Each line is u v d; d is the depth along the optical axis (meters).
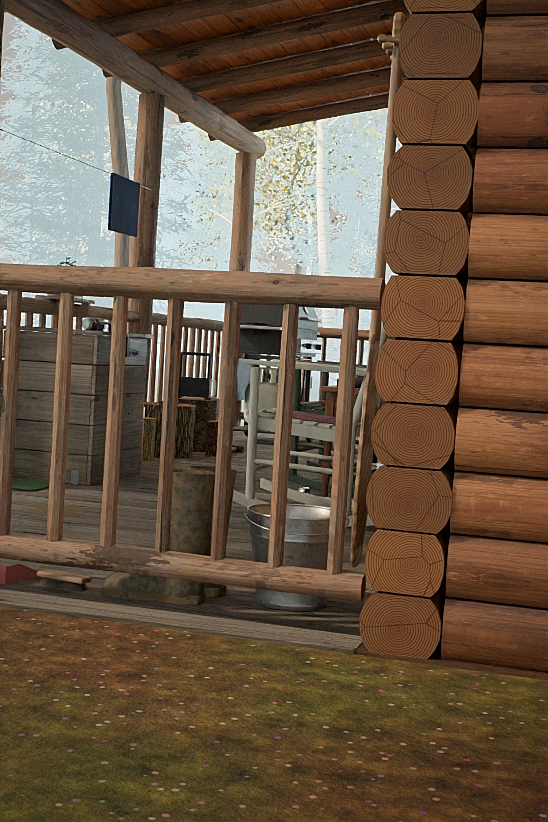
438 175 2.649
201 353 7.475
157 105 7.325
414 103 2.659
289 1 6.801
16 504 4.703
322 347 9.264
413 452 2.685
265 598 3.122
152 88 7.243
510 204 2.621
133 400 5.851
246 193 9.341
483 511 2.651
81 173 20.924
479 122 2.621
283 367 2.848
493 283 2.643
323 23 7.030
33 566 3.477
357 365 6.108
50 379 5.453
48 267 3.012
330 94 8.527
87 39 6.258
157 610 3.009
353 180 31.974
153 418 6.739
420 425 2.679
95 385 5.392
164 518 2.952
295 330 2.848
